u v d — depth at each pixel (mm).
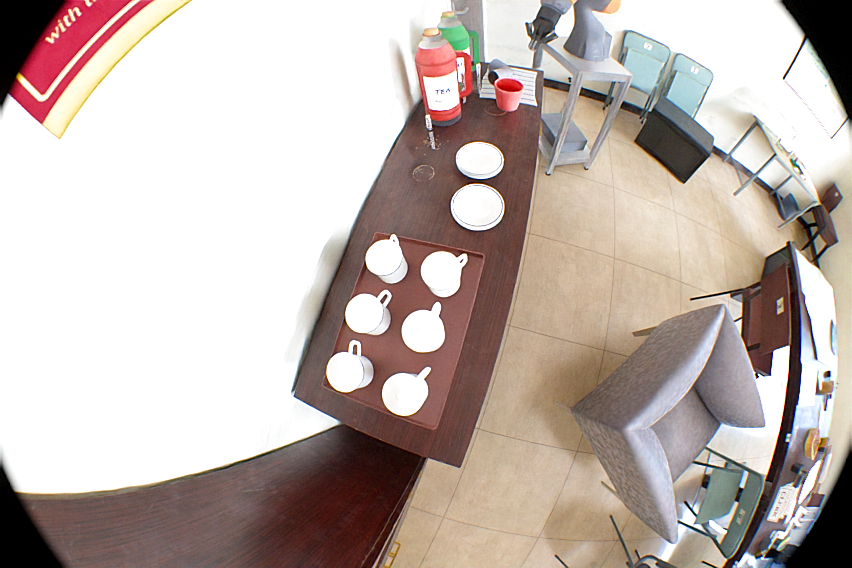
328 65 422
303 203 523
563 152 1505
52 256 87
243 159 342
